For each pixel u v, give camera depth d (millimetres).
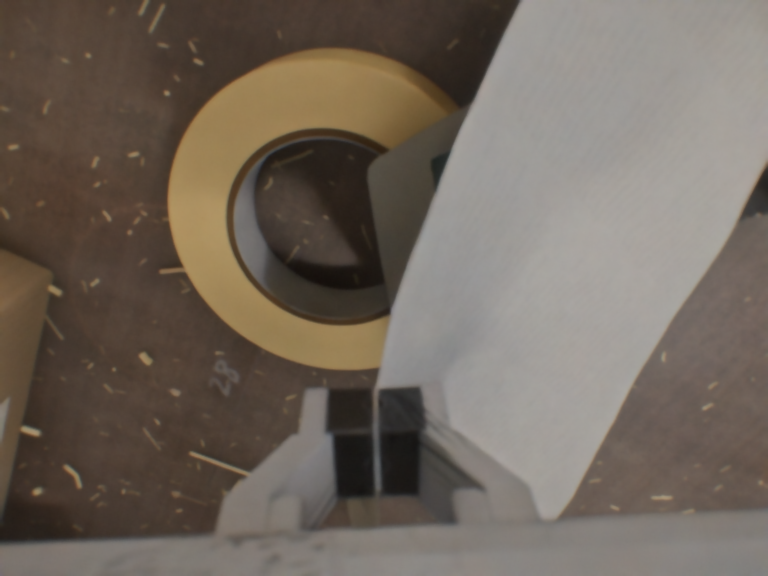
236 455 339
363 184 254
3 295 267
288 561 81
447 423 120
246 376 311
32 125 257
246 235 253
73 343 313
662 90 167
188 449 341
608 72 158
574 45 149
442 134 199
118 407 332
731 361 275
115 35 235
